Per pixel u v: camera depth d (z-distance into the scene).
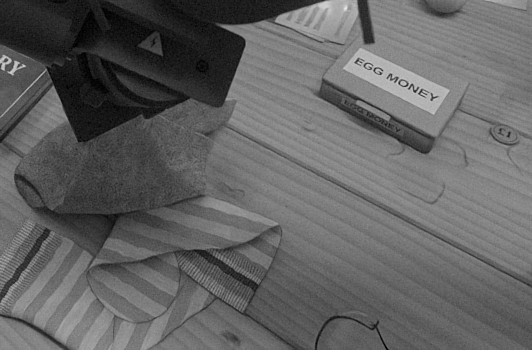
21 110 0.575
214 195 0.493
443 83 0.525
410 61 0.548
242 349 0.403
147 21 0.246
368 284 0.428
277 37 0.629
